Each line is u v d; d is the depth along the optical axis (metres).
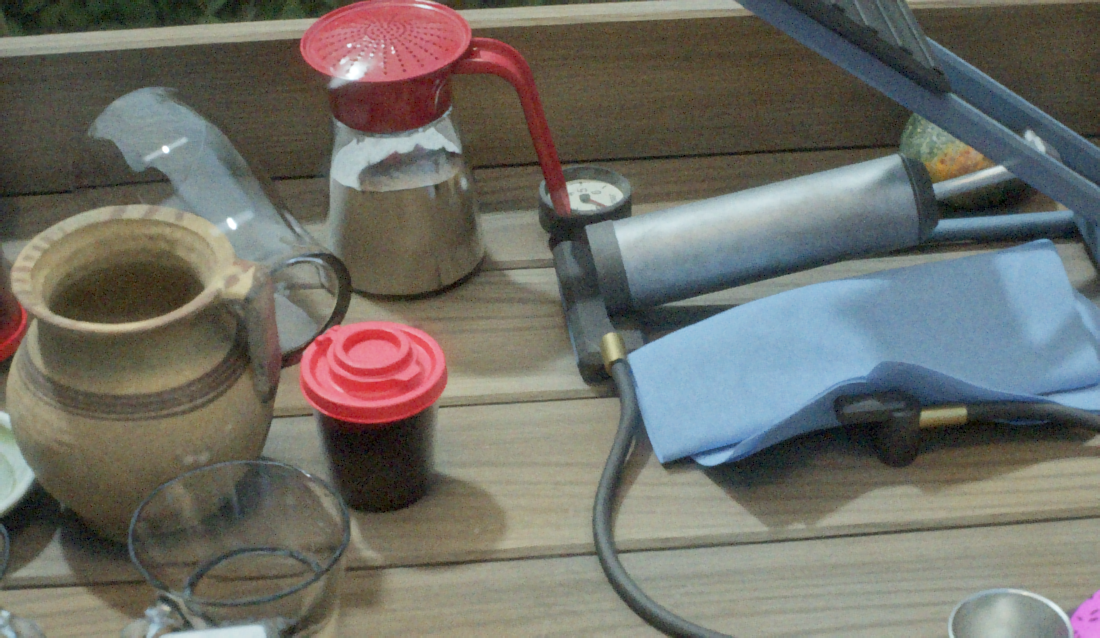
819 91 1.280
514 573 1.020
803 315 1.117
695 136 1.290
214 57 1.235
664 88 1.271
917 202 1.132
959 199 1.235
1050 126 1.173
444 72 1.127
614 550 1.022
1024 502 1.055
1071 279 1.199
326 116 1.262
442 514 1.053
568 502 1.059
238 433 1.002
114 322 1.072
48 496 1.064
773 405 1.084
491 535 1.041
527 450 1.090
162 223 1.024
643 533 1.041
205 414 0.988
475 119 1.271
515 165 1.293
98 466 0.982
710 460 1.072
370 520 1.050
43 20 3.711
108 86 1.239
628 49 1.255
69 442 0.982
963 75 1.149
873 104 1.288
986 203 1.240
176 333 0.975
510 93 1.264
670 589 1.011
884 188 1.134
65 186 1.271
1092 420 1.077
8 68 1.227
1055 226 1.225
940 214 1.250
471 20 1.240
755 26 1.254
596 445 1.092
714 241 1.134
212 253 1.006
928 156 1.232
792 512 1.051
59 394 0.982
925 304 1.132
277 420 1.109
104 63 1.231
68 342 0.974
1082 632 0.938
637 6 1.252
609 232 1.141
